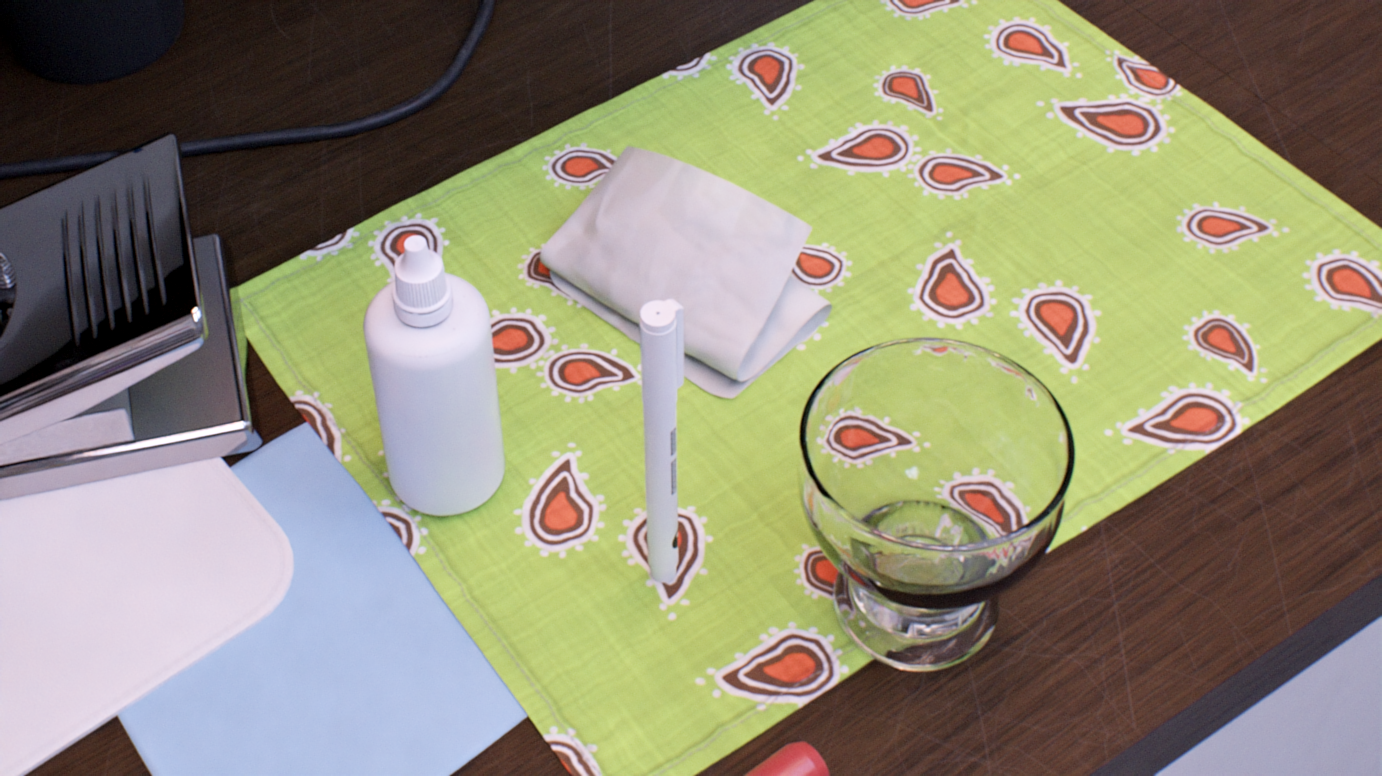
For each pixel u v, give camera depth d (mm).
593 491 763
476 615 731
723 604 728
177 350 742
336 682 717
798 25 935
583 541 749
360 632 730
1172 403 777
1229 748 838
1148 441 766
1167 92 891
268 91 928
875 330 809
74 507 772
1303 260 821
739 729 694
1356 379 781
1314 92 888
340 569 749
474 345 702
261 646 729
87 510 771
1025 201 852
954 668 707
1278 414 772
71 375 744
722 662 712
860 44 924
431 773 691
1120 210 845
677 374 664
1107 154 867
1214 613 715
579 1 957
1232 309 806
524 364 808
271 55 944
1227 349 793
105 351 743
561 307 827
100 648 729
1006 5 936
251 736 704
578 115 903
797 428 779
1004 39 921
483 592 737
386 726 704
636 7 952
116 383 747
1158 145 869
